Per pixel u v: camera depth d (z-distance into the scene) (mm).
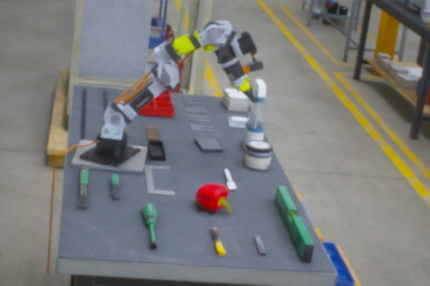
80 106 3302
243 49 2695
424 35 6254
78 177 2655
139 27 5826
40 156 5152
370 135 6308
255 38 8867
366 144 6105
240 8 10311
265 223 2506
